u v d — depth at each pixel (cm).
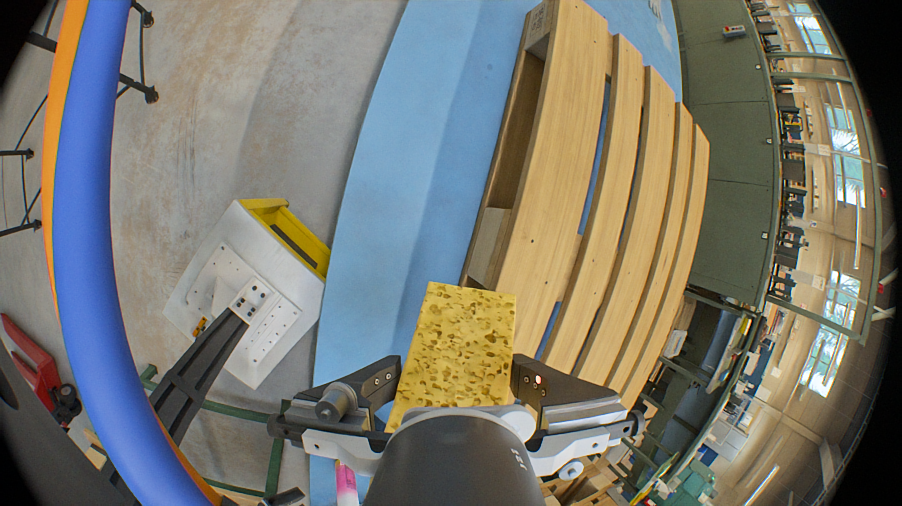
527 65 48.8
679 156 54.3
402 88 45.5
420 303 56.8
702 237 129.6
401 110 46.6
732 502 202.8
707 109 118.3
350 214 48.6
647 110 47.9
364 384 14.3
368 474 8.6
